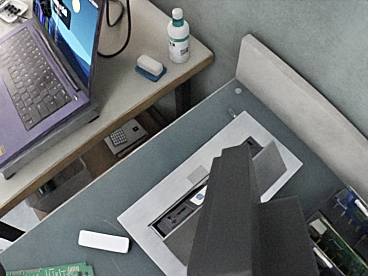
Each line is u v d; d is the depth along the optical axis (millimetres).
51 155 615
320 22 420
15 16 802
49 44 660
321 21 417
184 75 695
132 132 1175
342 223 513
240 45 629
